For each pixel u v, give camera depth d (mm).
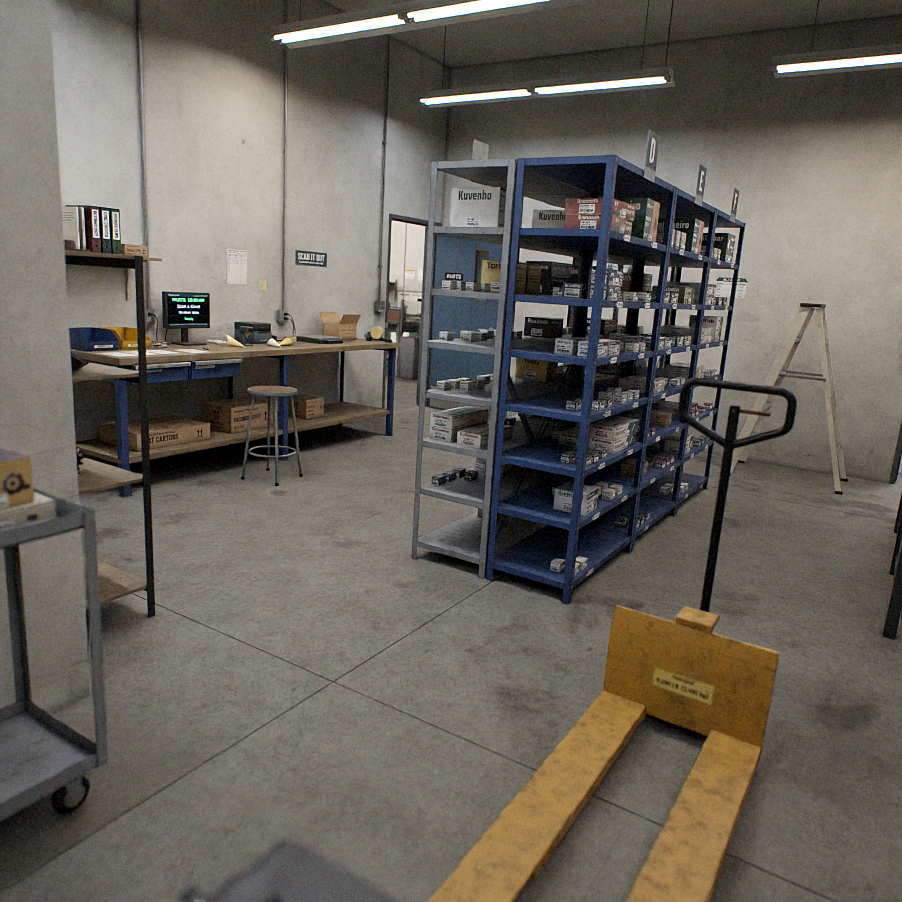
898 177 5975
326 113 6527
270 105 5980
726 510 5219
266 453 6025
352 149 6890
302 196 6452
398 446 6587
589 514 3576
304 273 6635
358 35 5172
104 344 4742
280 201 6247
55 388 2222
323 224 6734
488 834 1877
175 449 4949
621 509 4734
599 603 3513
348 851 1895
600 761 2198
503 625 3221
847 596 3792
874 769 2373
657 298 3931
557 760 2190
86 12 4619
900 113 5900
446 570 3800
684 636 2417
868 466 6426
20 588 2087
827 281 6368
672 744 2438
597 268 3142
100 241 4656
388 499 4970
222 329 5956
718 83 6580
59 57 4528
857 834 2074
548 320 4464
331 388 7218
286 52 5995
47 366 2190
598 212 3199
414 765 2249
